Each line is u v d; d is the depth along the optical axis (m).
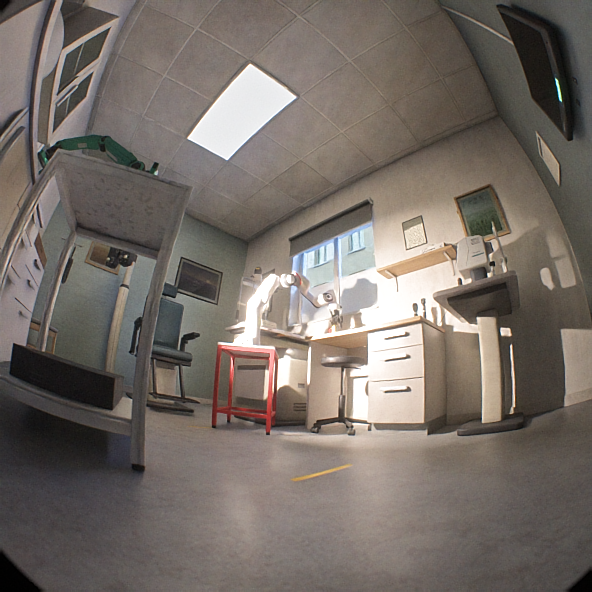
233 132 2.474
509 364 1.413
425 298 2.093
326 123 2.390
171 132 2.407
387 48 1.527
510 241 1.643
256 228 4.221
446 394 1.671
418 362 1.472
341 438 1.449
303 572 0.203
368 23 1.327
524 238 1.552
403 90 1.909
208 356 3.563
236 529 0.320
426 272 2.155
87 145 0.951
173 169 2.960
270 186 3.322
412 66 1.646
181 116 2.226
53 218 2.258
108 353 2.242
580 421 0.563
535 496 0.252
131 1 0.830
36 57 0.207
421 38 1.358
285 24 1.388
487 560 0.139
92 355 2.385
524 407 1.205
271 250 4.008
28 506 0.107
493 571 0.108
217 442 1.080
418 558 0.206
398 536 0.290
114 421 0.500
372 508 0.434
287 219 3.970
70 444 0.446
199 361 3.442
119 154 0.965
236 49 1.594
